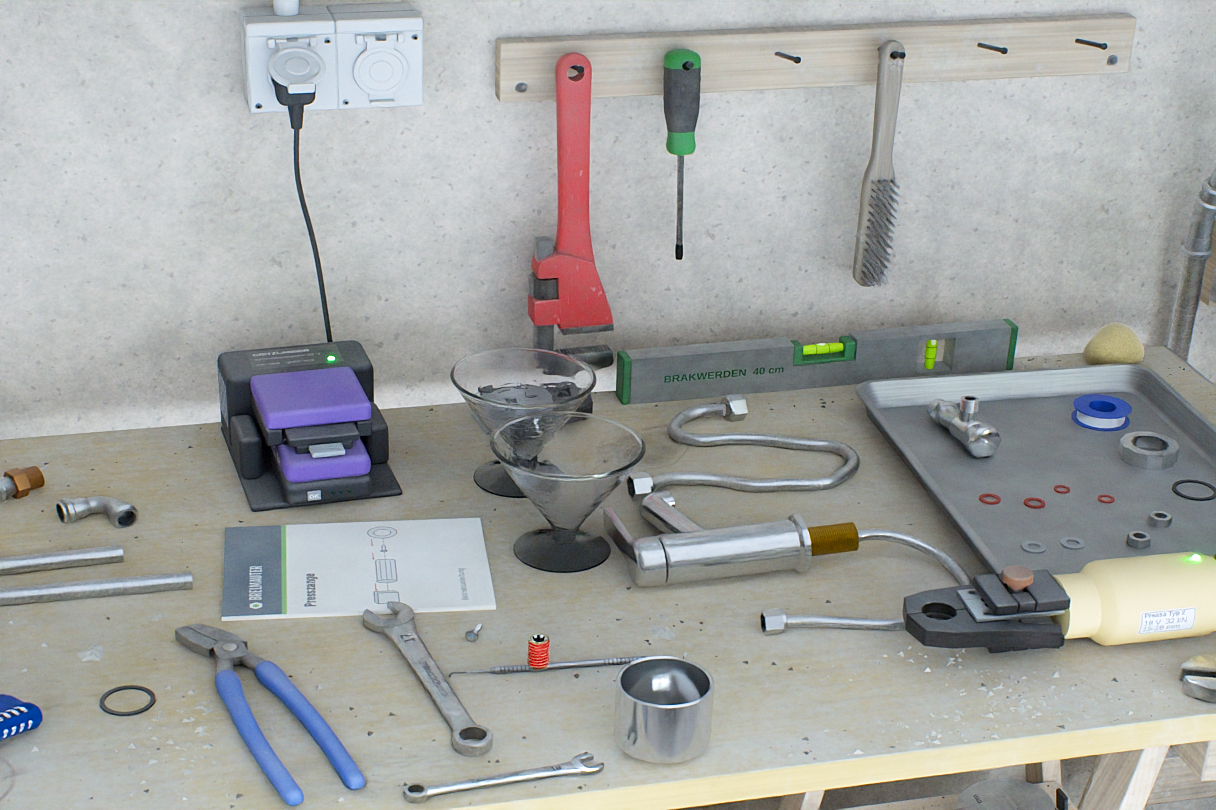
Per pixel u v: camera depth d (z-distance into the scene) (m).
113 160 1.912
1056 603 1.621
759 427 2.005
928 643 1.612
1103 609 1.632
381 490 1.857
